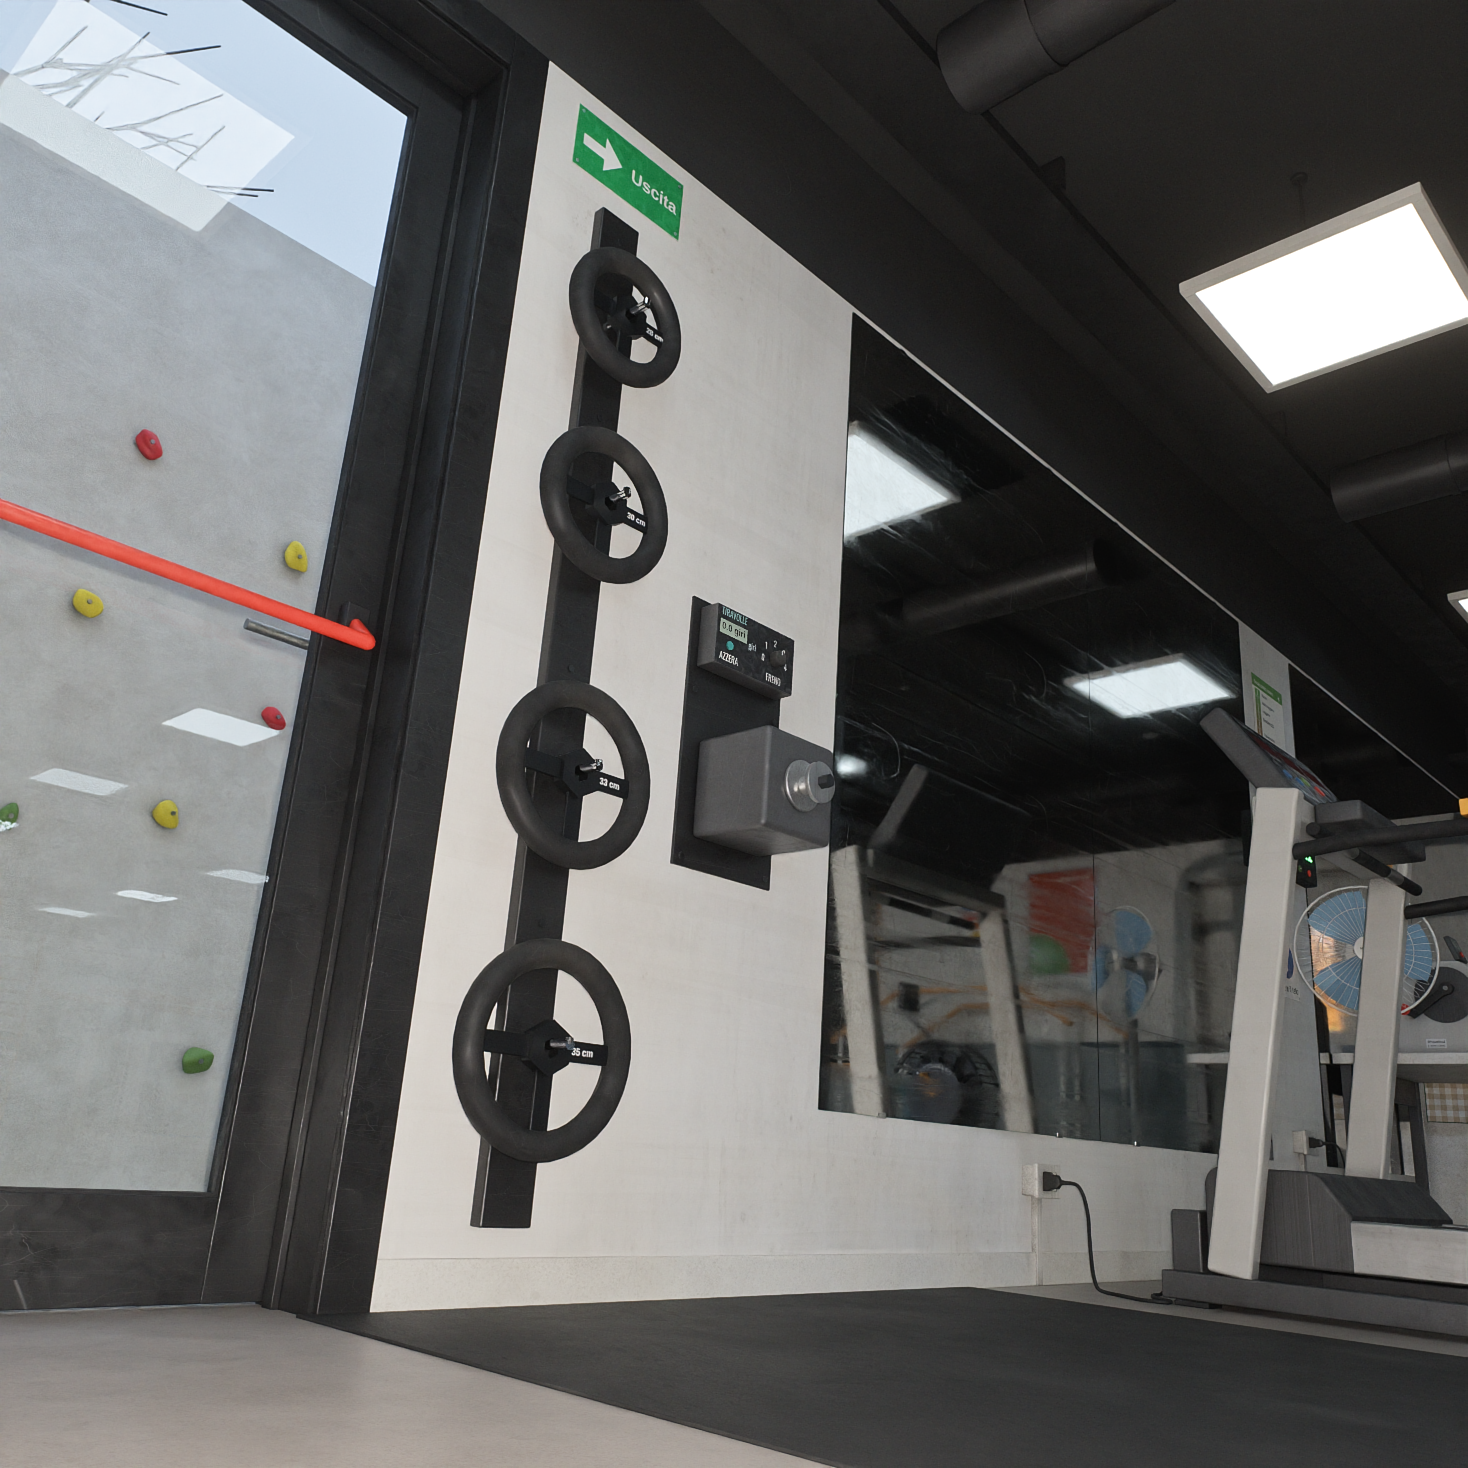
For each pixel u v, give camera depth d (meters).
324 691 2.056
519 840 2.144
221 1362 1.384
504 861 2.125
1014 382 3.798
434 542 2.127
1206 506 4.784
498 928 2.093
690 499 2.629
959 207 3.523
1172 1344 2.068
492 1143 1.913
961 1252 2.866
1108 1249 3.336
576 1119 2.036
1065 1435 1.282
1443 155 3.235
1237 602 4.849
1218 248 3.610
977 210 3.336
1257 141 3.232
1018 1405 1.430
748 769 2.384
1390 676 6.208
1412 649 5.809
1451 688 6.219
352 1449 1.050
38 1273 1.616
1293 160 3.283
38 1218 1.627
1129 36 2.960
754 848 2.500
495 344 2.293
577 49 2.613
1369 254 3.203
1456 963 4.766
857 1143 2.666
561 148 2.526
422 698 2.047
